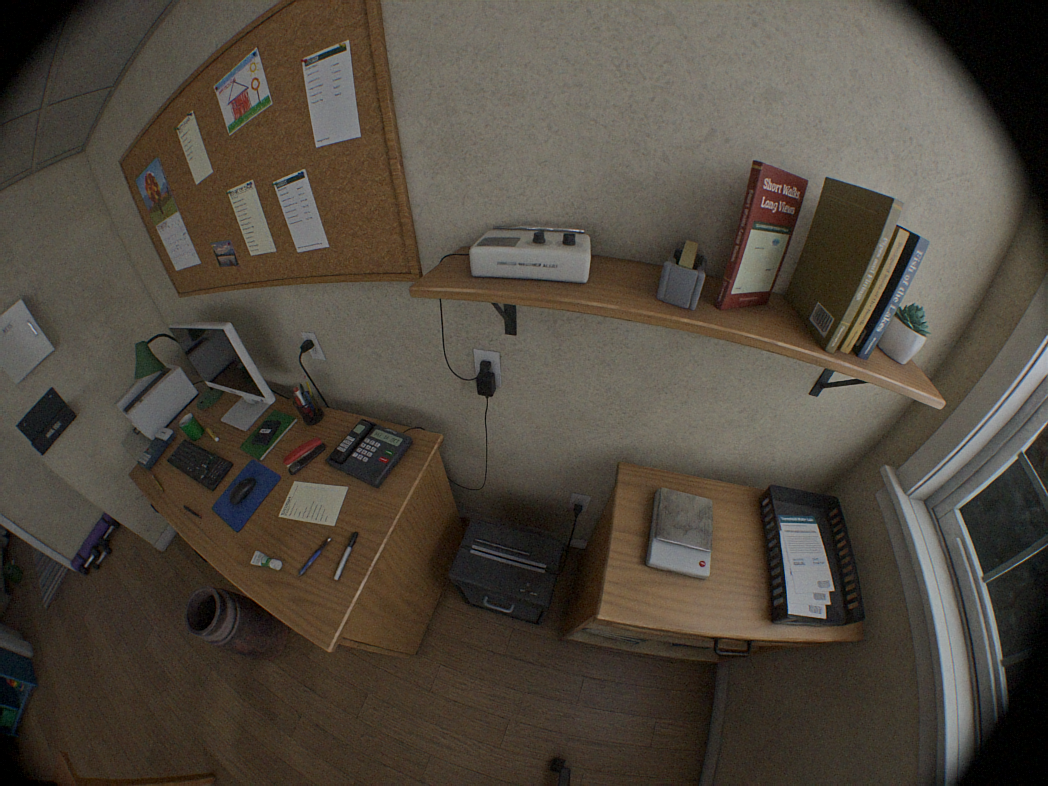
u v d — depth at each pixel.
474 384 0.892
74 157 0.467
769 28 0.155
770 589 0.518
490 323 0.730
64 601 0.975
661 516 0.655
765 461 0.723
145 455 0.950
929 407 0.348
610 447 0.896
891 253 0.194
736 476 0.801
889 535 0.408
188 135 0.476
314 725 0.885
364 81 0.378
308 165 0.526
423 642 1.171
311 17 0.273
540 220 0.524
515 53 0.315
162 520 1.411
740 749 0.577
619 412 0.793
